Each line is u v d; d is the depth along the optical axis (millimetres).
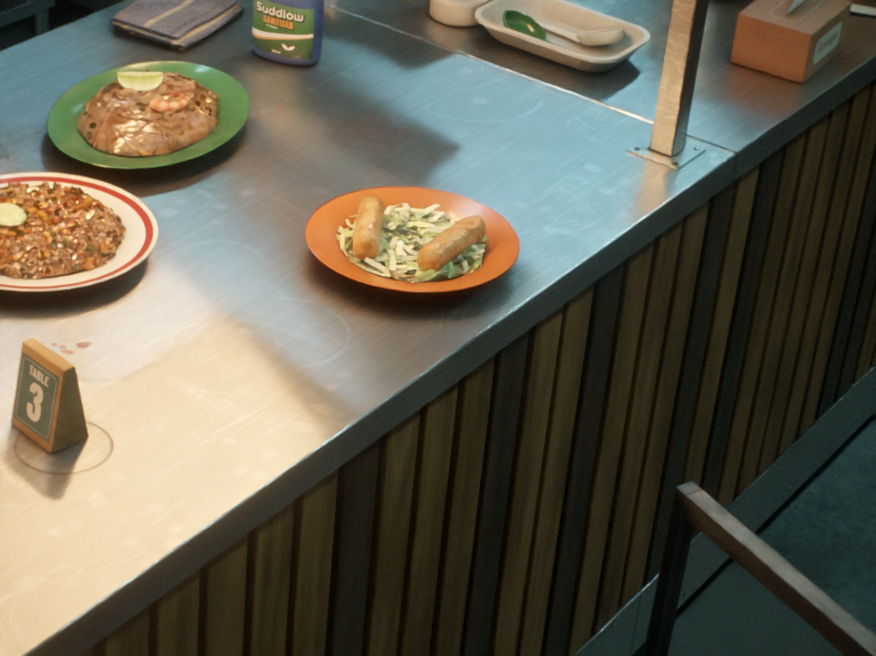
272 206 2130
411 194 2136
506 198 2188
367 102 2354
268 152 2230
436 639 2183
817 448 3092
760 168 2472
